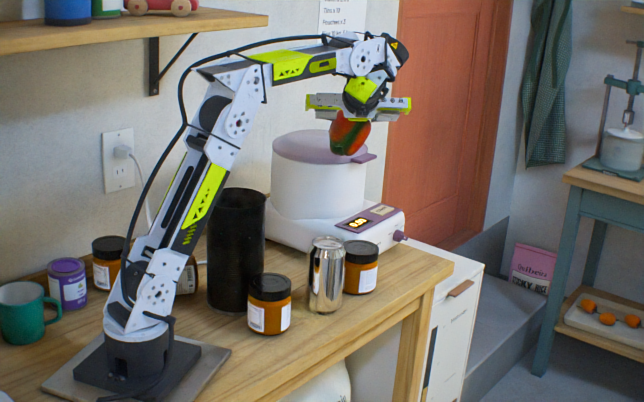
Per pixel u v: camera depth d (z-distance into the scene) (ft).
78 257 4.176
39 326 3.458
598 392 7.875
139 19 3.534
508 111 8.731
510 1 8.009
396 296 4.220
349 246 4.209
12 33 2.952
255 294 3.631
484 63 8.313
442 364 5.686
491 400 7.710
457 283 5.446
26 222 3.818
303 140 4.637
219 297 3.866
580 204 7.386
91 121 4.000
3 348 3.376
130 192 4.375
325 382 5.065
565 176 7.318
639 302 8.700
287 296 3.669
